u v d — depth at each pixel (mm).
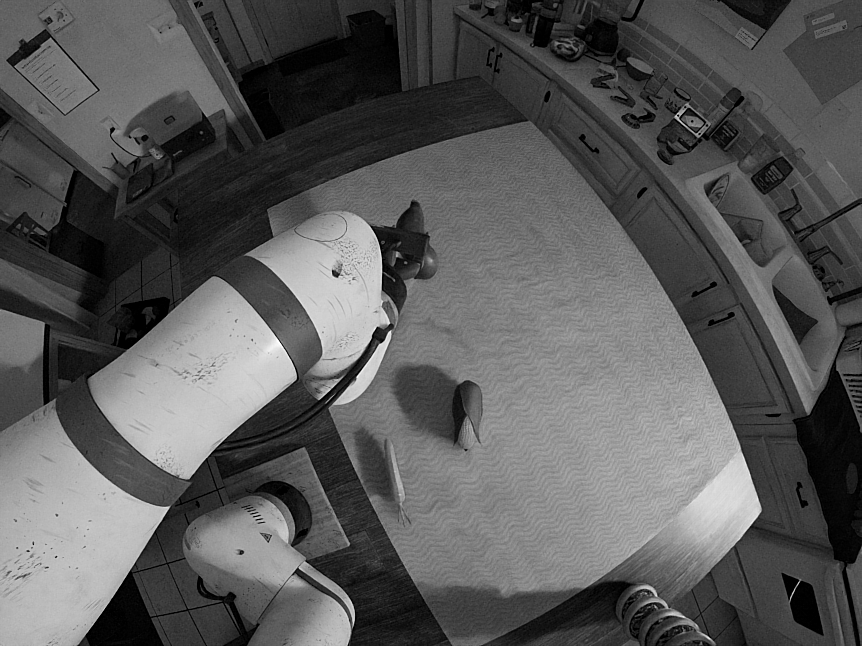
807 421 531
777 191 741
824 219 575
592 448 590
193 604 1035
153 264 1664
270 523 402
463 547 528
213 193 796
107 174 1008
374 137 853
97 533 76
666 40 817
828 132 473
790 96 534
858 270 537
